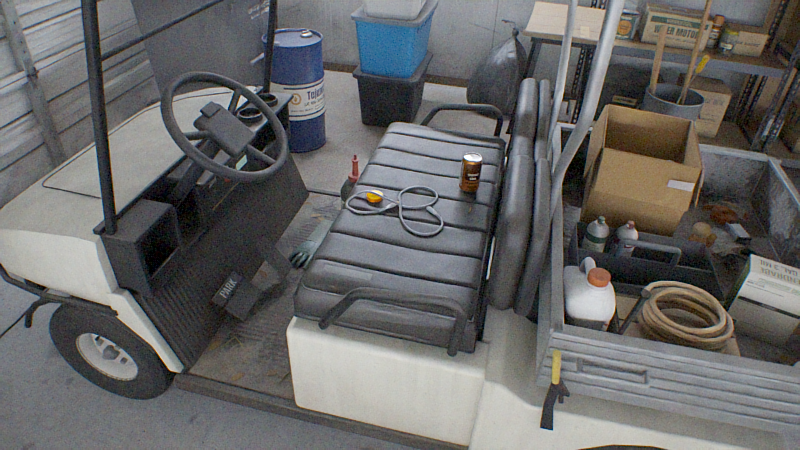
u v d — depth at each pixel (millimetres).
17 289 2318
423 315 1323
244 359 1719
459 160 1926
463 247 1514
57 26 2885
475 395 1361
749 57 3254
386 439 1553
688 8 3379
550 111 1641
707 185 2024
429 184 1769
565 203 1942
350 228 1560
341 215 1614
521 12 3940
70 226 1436
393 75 3480
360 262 1442
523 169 1313
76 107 3103
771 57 3287
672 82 3970
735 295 1407
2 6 2486
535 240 1126
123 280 1505
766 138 3356
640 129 1883
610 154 1600
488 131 3746
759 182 1954
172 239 1614
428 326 1325
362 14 3331
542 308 1431
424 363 1338
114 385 1842
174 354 1645
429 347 1364
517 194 1219
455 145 2005
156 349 1608
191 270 1729
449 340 1337
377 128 3712
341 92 4190
